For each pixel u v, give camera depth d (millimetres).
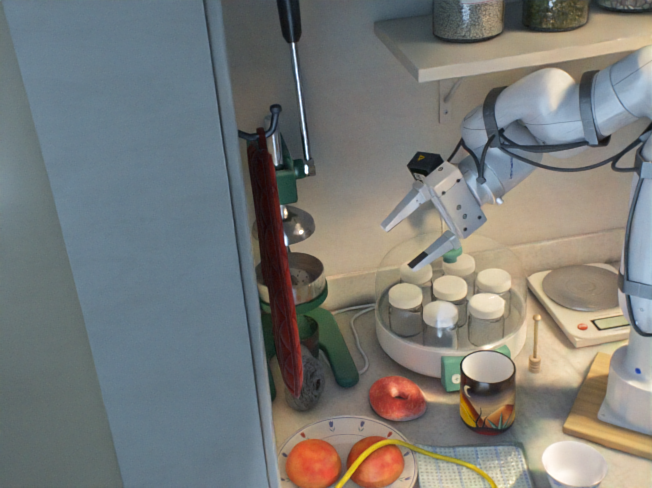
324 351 1542
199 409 916
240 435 943
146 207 795
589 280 1643
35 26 703
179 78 744
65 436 1022
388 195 1590
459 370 1421
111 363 867
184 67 741
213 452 947
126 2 707
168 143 770
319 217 1584
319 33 1422
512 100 1207
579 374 1465
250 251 848
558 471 1263
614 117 1151
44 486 1050
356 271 1655
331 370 1516
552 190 1655
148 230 806
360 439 1352
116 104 745
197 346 878
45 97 731
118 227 799
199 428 928
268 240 966
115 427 905
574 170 1244
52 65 719
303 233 1354
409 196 1252
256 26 1396
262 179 948
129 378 880
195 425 925
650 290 1123
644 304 1141
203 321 865
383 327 1492
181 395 903
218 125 771
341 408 1431
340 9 1410
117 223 797
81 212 785
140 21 716
